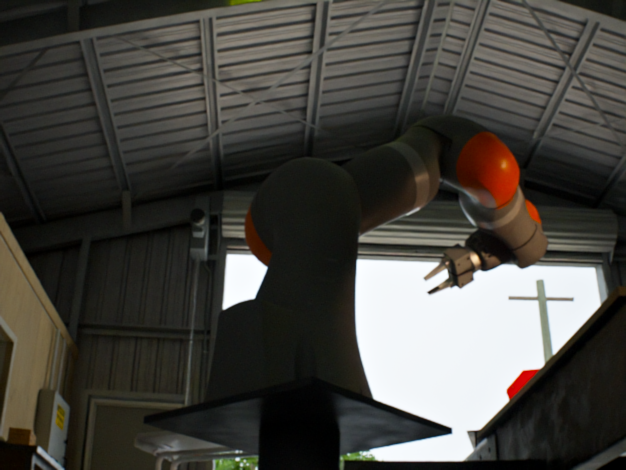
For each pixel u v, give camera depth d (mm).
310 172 1223
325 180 1216
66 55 5700
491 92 7092
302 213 1188
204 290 7432
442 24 6500
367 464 1487
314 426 1080
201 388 6780
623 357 1112
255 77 6528
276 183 1243
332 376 1071
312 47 6370
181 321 7263
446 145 1501
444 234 7333
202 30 5762
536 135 7384
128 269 7494
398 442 1188
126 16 5175
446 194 8120
